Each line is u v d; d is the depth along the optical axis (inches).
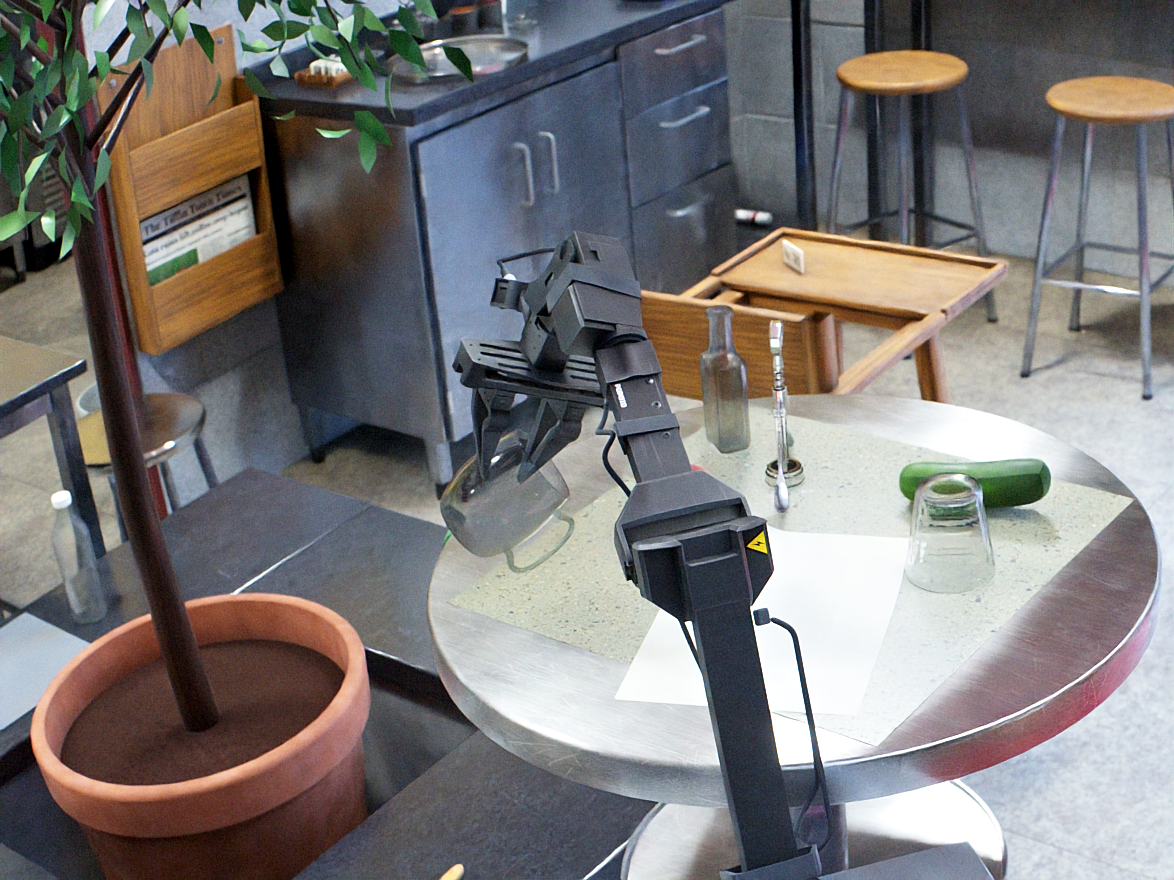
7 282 209.21
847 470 75.81
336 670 99.51
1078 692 63.48
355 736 94.14
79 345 190.08
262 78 144.99
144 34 62.03
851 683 62.99
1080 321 189.33
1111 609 67.14
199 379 150.14
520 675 63.26
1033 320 174.76
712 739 60.30
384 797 112.36
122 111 78.80
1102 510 73.17
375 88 70.65
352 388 155.70
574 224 158.98
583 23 157.78
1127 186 193.85
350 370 154.69
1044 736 63.02
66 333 193.35
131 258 137.44
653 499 54.55
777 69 206.42
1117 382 177.09
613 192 162.45
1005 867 78.25
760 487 74.58
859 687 62.79
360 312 150.51
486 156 146.23
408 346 149.60
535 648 64.69
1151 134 189.51
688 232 174.20
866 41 185.48
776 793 53.99
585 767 60.35
